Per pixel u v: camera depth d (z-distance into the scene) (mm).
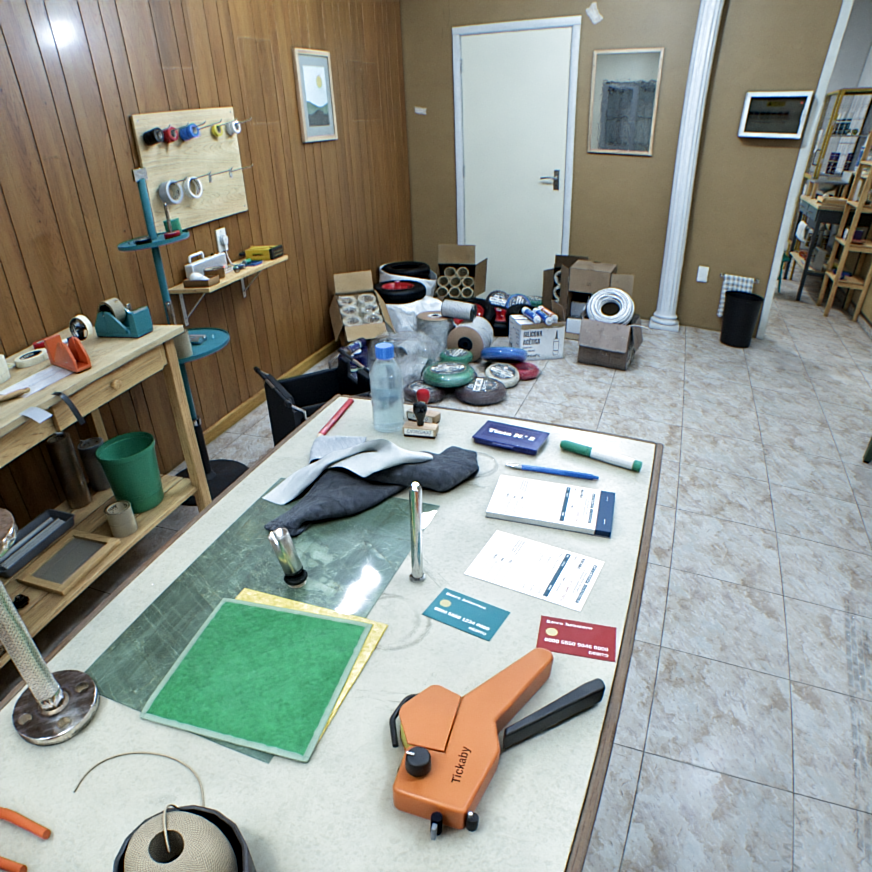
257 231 3065
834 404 3181
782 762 1512
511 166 4102
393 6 3559
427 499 892
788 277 5710
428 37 3704
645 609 2008
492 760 523
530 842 496
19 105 1721
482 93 3827
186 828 437
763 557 2161
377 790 548
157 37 2092
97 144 2039
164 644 710
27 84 1719
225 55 2437
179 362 2278
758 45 2987
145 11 2005
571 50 3413
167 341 1989
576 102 3614
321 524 864
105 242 2240
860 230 4237
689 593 2047
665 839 1404
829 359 3760
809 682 1701
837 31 2796
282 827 527
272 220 3147
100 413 2499
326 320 3952
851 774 1449
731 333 3871
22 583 2000
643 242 4046
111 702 650
